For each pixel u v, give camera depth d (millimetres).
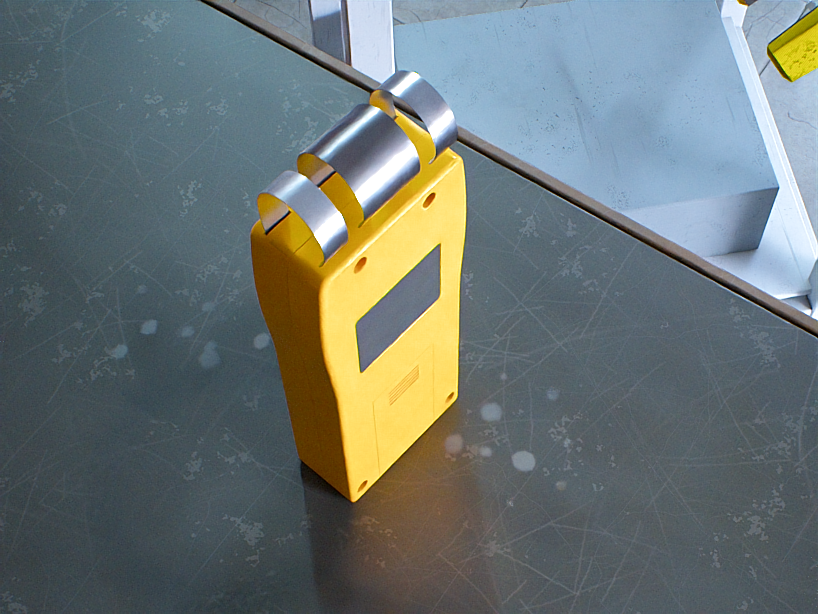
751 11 1713
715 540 496
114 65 572
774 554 495
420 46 1355
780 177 1431
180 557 487
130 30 580
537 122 1323
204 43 578
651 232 548
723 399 519
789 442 513
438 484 501
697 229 1337
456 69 1345
